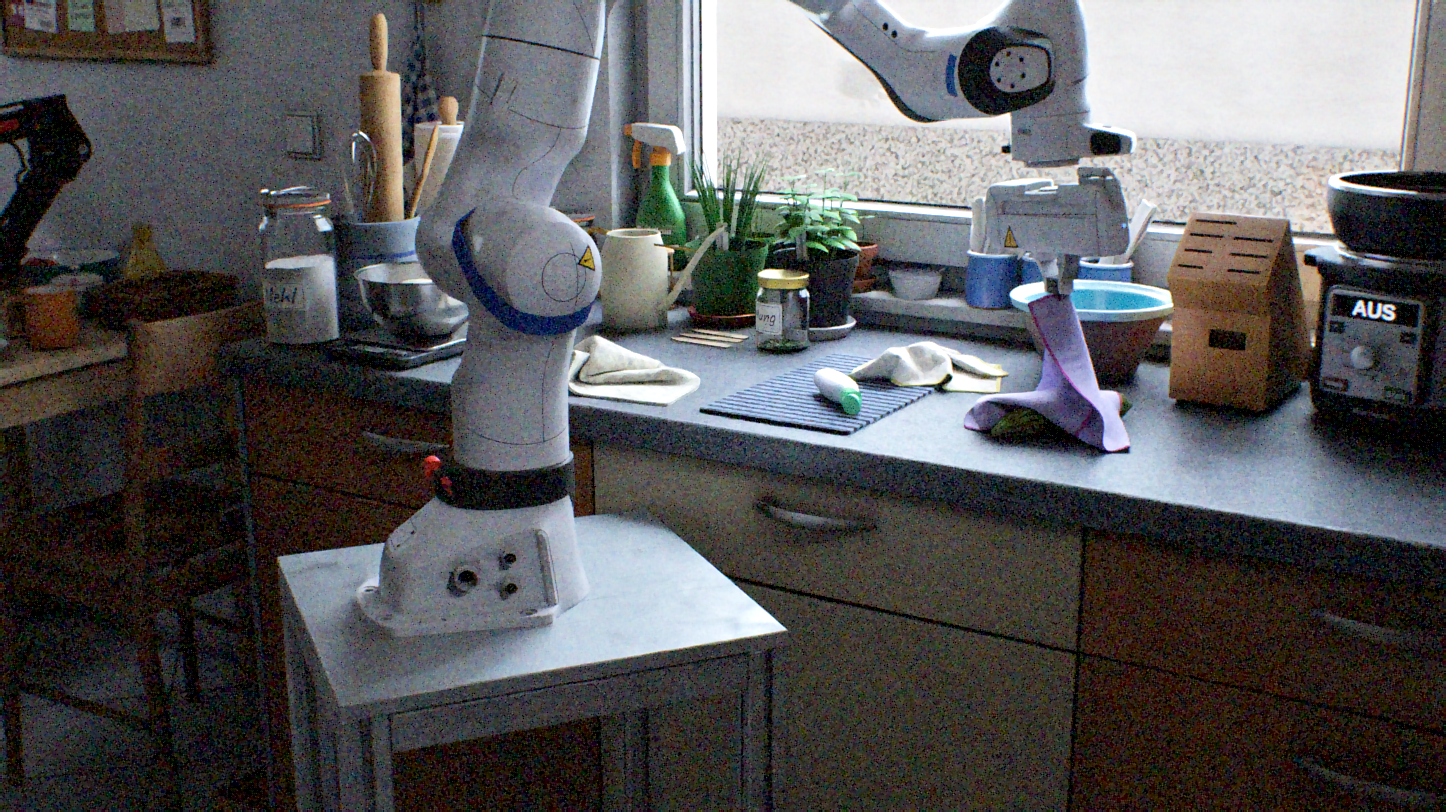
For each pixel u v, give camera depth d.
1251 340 1.830
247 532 2.310
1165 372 2.060
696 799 1.976
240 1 2.889
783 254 2.302
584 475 1.955
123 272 3.230
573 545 1.572
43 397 2.679
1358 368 1.715
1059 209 1.724
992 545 1.683
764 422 1.836
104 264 3.052
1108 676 1.646
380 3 2.718
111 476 3.399
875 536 1.756
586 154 2.562
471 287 1.447
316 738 1.729
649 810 1.904
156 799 2.757
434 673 1.412
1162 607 1.599
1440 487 1.595
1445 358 1.699
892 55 1.723
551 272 1.400
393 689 1.380
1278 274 1.812
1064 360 1.751
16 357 2.652
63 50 3.151
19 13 3.202
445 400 2.022
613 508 1.942
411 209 2.305
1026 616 1.681
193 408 3.209
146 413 3.291
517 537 1.515
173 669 3.275
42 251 3.167
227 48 2.933
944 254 2.328
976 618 1.713
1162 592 1.595
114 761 2.892
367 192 2.316
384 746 1.375
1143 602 1.608
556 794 2.101
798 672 1.851
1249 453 1.711
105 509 2.840
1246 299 1.805
